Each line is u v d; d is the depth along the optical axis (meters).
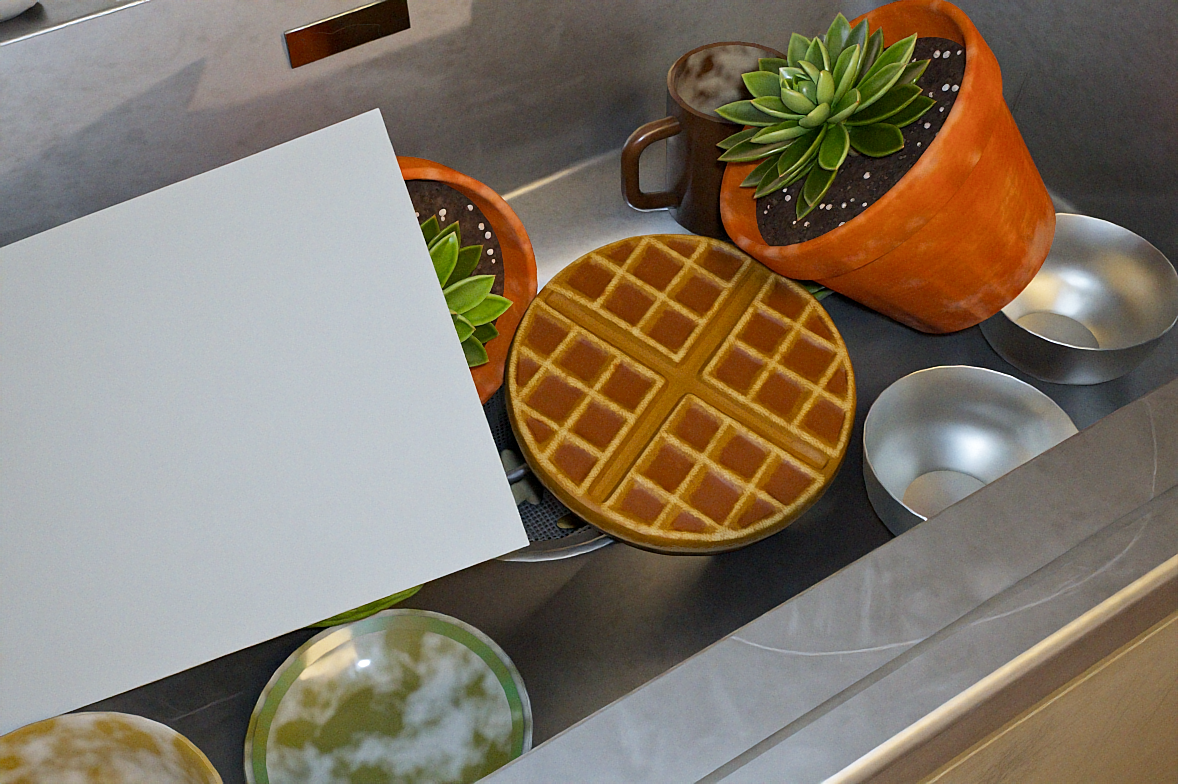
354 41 0.676
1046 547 0.394
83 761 0.528
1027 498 0.407
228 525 0.563
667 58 0.809
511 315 0.678
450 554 0.553
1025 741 0.583
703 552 0.601
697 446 0.615
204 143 0.669
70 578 0.566
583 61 0.773
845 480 0.657
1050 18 0.749
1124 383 0.698
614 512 0.594
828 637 0.375
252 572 0.559
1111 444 0.420
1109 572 0.385
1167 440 0.421
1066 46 0.747
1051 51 0.758
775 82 0.640
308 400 0.566
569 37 0.756
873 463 0.638
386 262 0.571
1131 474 0.412
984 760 0.563
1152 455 0.417
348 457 0.562
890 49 0.611
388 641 0.583
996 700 0.366
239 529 0.562
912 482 0.651
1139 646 0.581
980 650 0.368
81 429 0.574
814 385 0.634
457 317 0.605
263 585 0.558
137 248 0.581
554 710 0.575
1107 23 0.717
